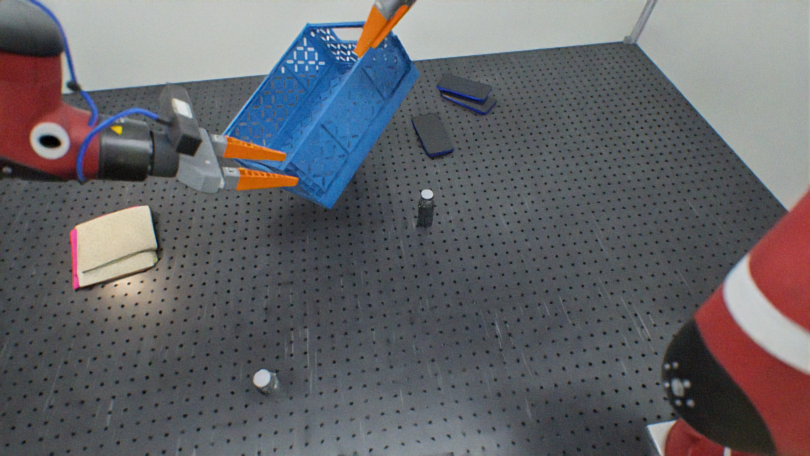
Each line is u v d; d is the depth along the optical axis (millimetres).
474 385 696
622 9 1235
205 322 765
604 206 924
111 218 874
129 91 1180
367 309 779
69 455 637
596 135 1063
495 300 789
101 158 477
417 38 1208
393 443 645
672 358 388
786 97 887
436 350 732
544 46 1298
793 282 262
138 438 650
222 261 843
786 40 872
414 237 876
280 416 669
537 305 782
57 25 405
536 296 794
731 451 543
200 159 554
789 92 879
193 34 1098
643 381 699
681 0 1125
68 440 649
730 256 845
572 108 1128
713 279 814
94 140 469
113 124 488
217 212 918
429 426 659
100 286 810
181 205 930
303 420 665
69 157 456
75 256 833
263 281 815
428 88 1183
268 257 848
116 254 825
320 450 639
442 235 879
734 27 983
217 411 684
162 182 972
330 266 835
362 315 772
